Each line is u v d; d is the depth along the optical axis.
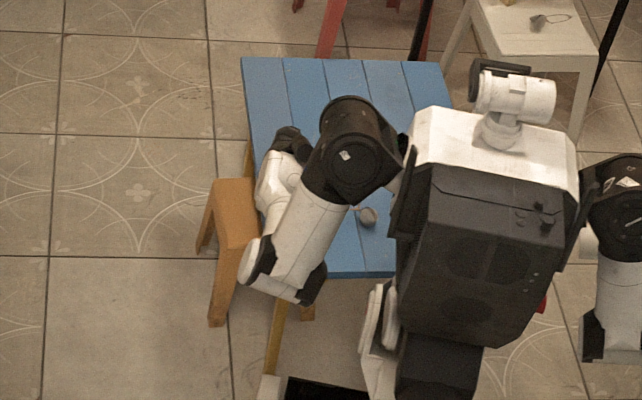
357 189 1.736
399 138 1.809
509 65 1.725
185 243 3.175
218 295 2.919
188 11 3.875
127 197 3.258
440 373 1.908
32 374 2.814
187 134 3.468
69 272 3.047
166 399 2.825
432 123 1.783
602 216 1.728
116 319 2.966
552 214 1.677
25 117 3.417
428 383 1.905
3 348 2.852
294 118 2.804
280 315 2.638
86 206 3.213
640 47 4.124
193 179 3.345
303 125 2.792
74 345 2.892
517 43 3.265
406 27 3.995
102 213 3.204
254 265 1.877
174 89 3.597
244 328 3.007
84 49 3.664
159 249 3.146
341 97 1.813
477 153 1.748
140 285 3.052
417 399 1.886
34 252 3.073
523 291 1.698
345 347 3.015
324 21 3.618
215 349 2.948
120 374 2.854
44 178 3.261
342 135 1.695
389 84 2.945
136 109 3.510
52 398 2.779
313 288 1.875
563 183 1.730
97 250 3.111
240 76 3.686
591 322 1.880
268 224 2.018
